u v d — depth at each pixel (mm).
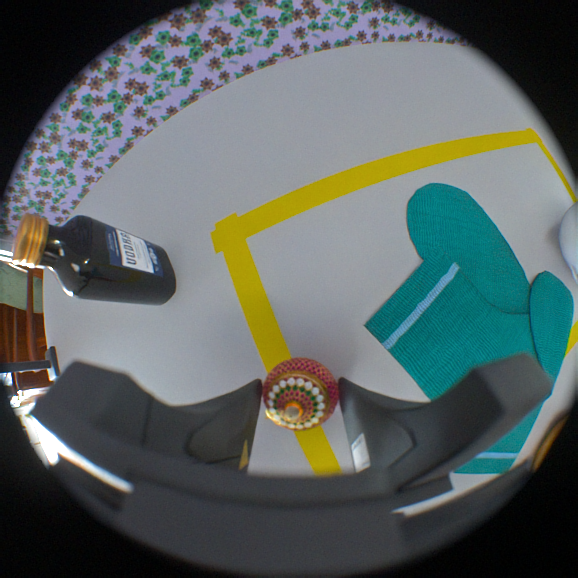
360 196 160
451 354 129
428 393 129
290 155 177
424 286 139
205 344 169
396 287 147
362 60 182
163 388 173
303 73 193
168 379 173
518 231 126
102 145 202
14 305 446
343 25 152
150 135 233
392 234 151
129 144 232
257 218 174
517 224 127
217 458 55
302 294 159
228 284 172
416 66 166
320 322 154
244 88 207
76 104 116
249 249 172
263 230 171
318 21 144
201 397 165
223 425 64
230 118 201
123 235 132
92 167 222
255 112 194
